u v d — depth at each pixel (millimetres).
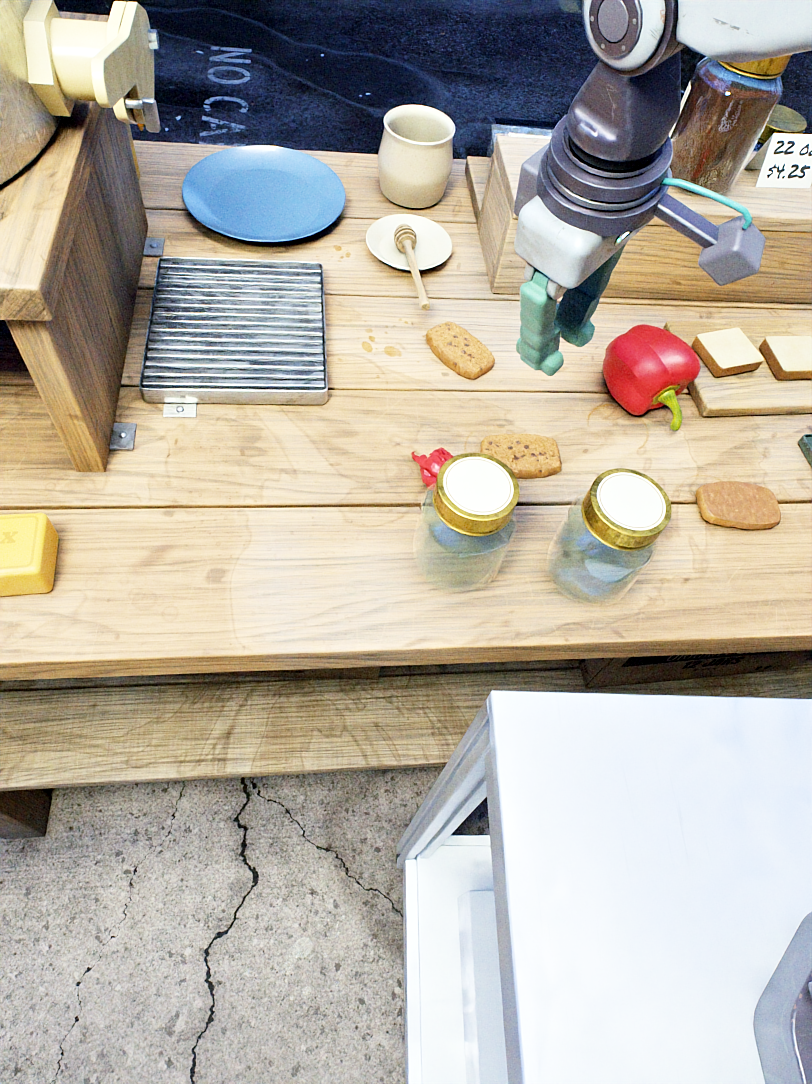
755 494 649
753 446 700
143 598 546
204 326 682
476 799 753
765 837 538
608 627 575
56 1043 1074
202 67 2651
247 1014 1118
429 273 792
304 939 1181
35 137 487
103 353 602
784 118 822
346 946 1182
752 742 578
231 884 1213
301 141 2455
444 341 716
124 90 441
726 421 715
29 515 533
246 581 563
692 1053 460
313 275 738
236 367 660
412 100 2682
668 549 623
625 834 529
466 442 664
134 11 472
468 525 501
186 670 548
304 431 651
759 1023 465
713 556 624
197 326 681
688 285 796
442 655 565
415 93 2713
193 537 580
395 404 681
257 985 1140
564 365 735
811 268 789
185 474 612
